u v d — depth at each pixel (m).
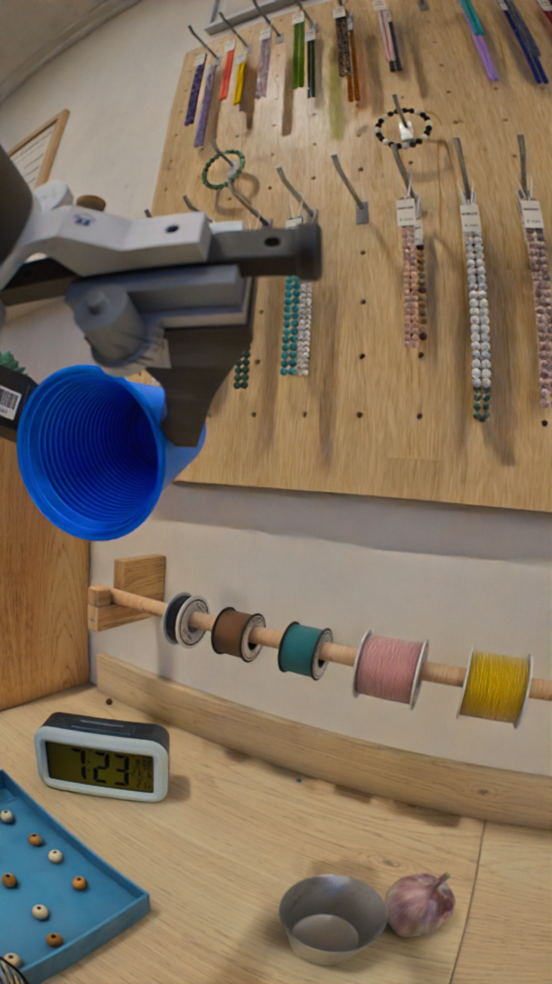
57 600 0.595
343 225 0.414
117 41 0.680
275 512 0.492
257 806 0.397
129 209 0.614
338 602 0.456
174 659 0.568
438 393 0.376
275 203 0.454
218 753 0.495
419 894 0.231
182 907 0.256
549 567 0.348
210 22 0.509
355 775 0.426
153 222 0.082
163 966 0.196
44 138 0.772
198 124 0.497
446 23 0.311
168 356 0.109
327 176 0.419
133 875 0.285
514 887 0.250
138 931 0.226
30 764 0.416
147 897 0.244
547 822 0.316
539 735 0.344
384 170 0.385
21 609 0.543
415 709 0.412
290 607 0.484
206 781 0.436
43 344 0.716
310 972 0.196
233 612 0.417
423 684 0.409
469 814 0.360
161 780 0.383
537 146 0.295
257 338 0.470
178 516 0.560
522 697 0.267
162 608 0.457
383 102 0.374
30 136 0.794
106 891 0.252
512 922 0.212
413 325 0.338
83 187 0.683
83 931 0.208
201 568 0.543
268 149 0.455
